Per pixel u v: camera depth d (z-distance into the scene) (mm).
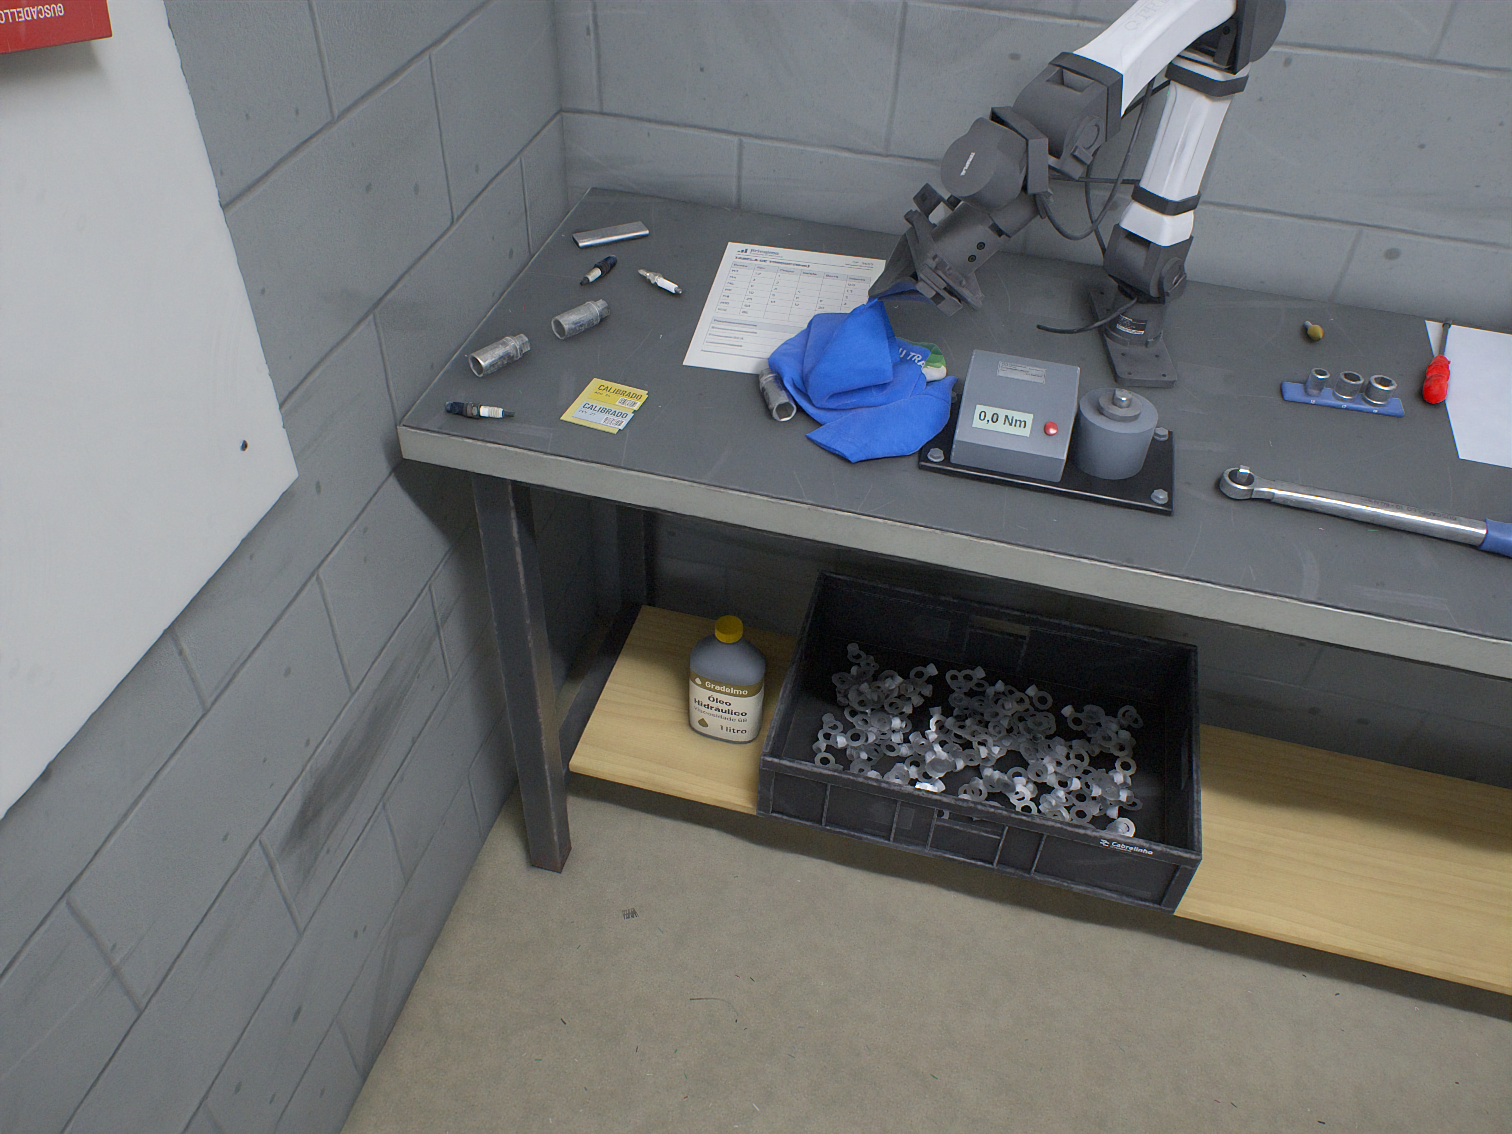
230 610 1117
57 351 807
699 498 1236
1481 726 1962
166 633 1031
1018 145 1066
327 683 1327
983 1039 1738
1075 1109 1669
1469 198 1433
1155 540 1186
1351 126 1413
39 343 790
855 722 1836
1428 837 1786
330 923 1454
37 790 915
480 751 1844
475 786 1853
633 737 1868
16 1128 969
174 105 869
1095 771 1816
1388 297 1536
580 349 1396
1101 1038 1746
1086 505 1222
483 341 1400
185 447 958
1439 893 1716
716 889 1902
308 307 1143
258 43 993
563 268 1530
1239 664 2005
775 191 1653
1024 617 1891
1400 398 1385
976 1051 1724
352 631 1360
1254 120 1436
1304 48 1371
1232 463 1283
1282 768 1871
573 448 1259
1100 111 1092
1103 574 1168
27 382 787
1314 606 1130
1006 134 1046
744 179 1653
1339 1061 1734
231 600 1115
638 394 1330
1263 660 1986
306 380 1165
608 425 1286
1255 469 1276
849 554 2063
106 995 1050
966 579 2033
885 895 1905
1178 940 1866
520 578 1465
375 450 1328
